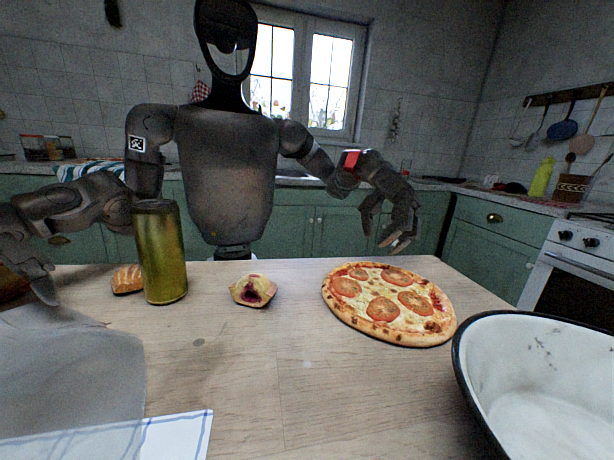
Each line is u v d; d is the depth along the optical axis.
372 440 0.184
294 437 0.182
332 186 0.613
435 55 1.887
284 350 0.258
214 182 0.469
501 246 1.362
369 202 0.433
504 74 1.876
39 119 1.512
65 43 1.425
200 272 0.396
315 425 0.191
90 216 0.316
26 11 1.349
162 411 0.192
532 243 1.202
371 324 0.285
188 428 0.181
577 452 0.184
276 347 0.261
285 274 0.411
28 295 0.311
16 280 0.302
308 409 0.202
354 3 1.660
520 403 0.218
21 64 1.410
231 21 0.413
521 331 0.235
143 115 0.410
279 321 0.300
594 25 1.377
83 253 1.326
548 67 1.596
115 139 1.630
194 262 0.427
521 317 0.237
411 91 1.946
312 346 0.266
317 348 0.264
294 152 0.576
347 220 1.608
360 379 0.232
